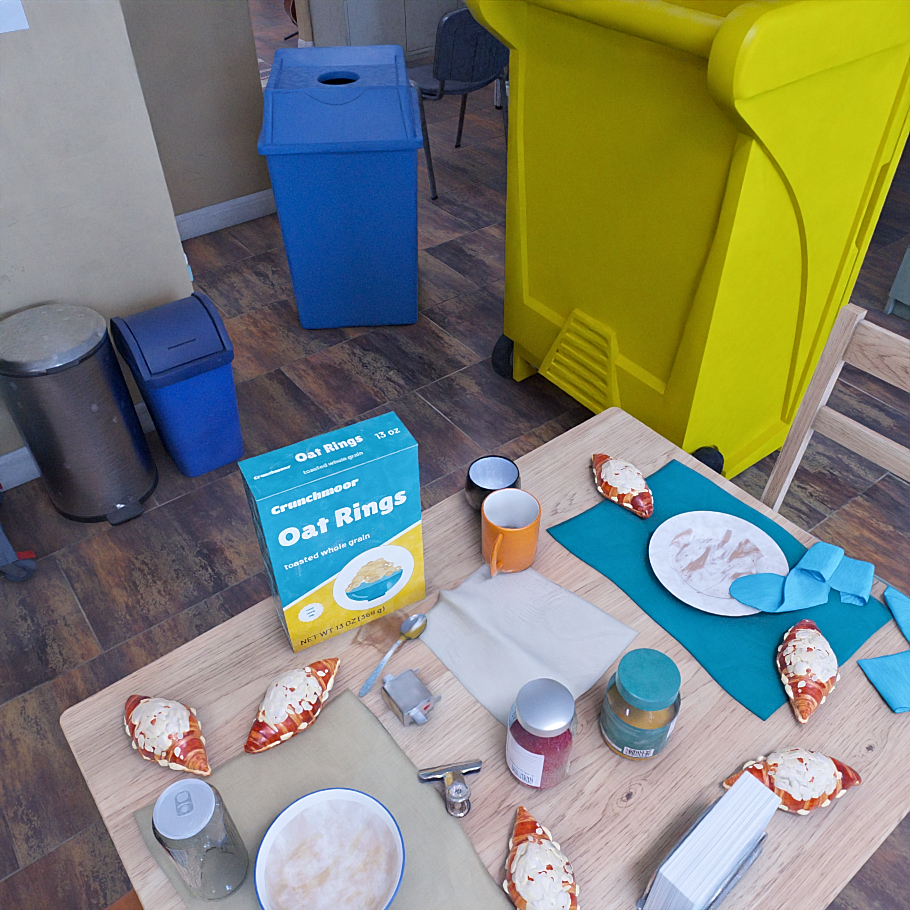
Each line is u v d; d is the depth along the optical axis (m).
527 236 2.302
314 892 0.834
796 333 2.137
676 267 1.888
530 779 0.906
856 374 2.760
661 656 0.912
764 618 1.098
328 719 0.988
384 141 2.498
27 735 1.783
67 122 1.952
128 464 2.216
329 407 2.642
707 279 1.799
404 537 1.026
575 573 1.161
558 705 0.860
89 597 2.067
